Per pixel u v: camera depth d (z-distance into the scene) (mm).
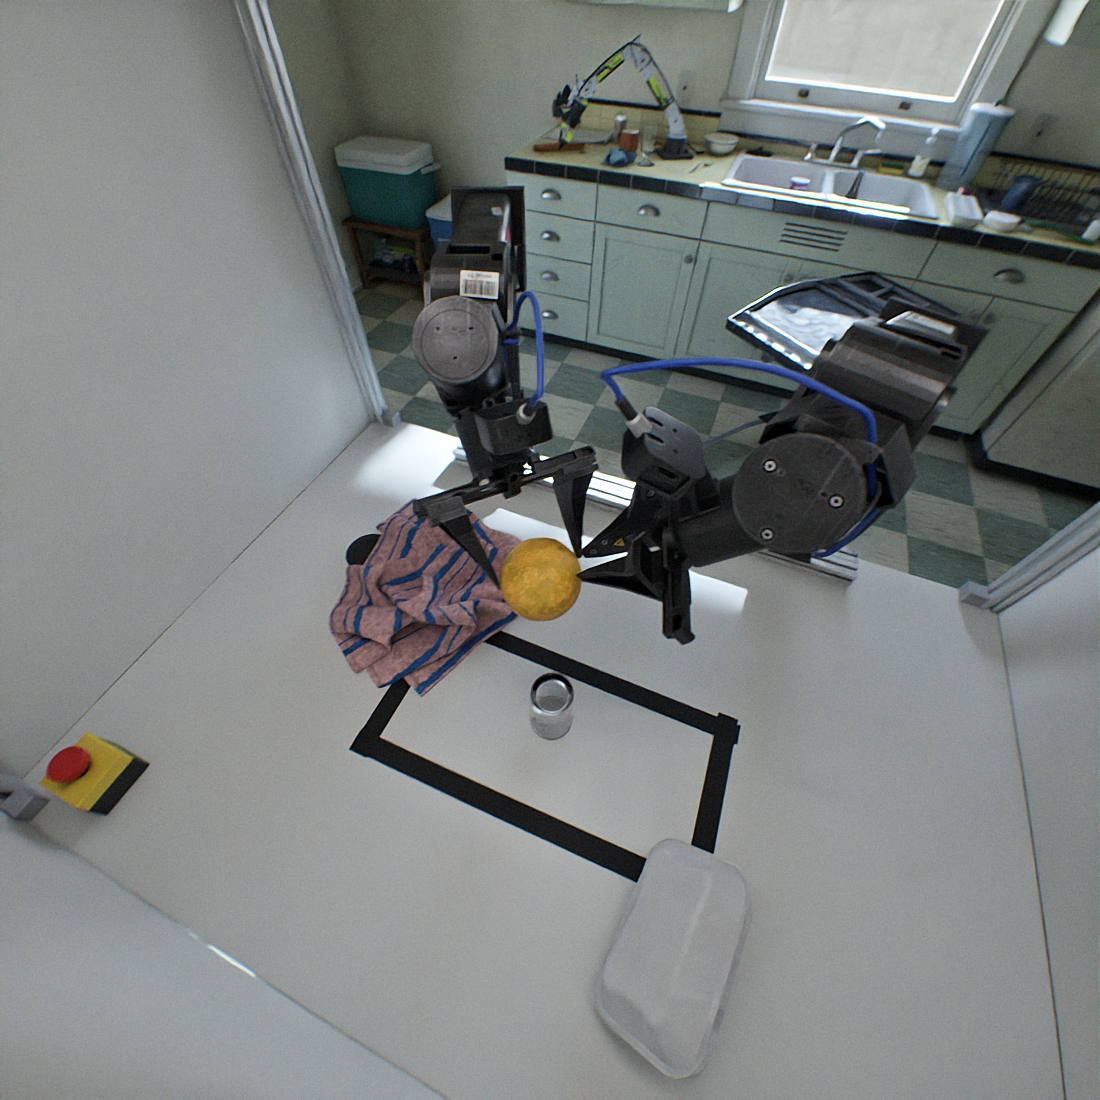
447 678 706
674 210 2088
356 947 518
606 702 688
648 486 302
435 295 393
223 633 743
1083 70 1739
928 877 562
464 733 659
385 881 555
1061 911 520
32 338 491
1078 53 1714
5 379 481
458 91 2581
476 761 637
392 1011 487
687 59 2153
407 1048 470
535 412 333
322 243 757
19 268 464
